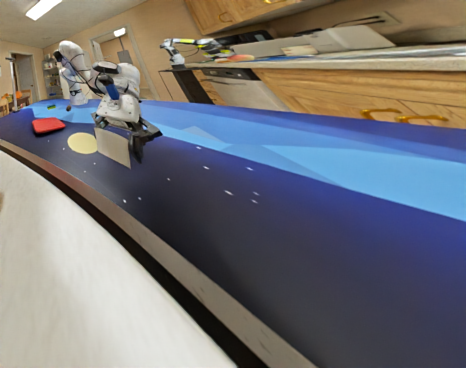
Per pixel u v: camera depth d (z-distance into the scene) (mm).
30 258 101
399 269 248
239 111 633
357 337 199
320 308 207
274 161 377
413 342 205
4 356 83
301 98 1057
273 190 311
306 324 198
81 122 615
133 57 4489
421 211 318
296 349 186
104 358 78
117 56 4823
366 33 1314
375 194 333
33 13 1951
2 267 102
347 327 202
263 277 215
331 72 890
